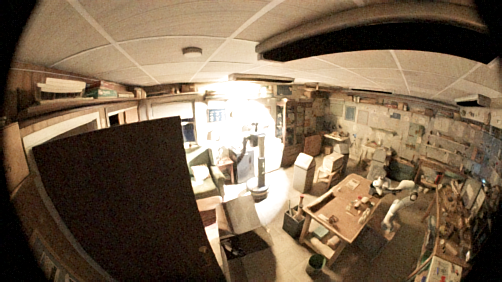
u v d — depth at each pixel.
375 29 0.274
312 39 0.493
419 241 0.917
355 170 3.728
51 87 0.162
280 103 3.907
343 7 0.307
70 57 0.243
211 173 3.069
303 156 3.034
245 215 1.486
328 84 3.476
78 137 0.285
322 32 0.456
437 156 1.819
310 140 4.574
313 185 3.276
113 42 0.372
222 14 0.421
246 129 3.814
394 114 3.040
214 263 0.824
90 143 0.327
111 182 0.398
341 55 0.856
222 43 0.754
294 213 2.032
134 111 2.106
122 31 0.330
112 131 0.388
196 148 2.990
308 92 4.413
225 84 3.270
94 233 0.309
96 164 0.350
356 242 1.433
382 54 0.614
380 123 3.497
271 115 4.118
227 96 3.145
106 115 0.988
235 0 0.336
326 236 1.657
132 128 0.441
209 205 2.240
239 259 1.372
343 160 3.527
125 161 0.436
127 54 0.574
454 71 0.256
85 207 0.297
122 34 0.351
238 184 3.437
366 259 1.180
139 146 0.469
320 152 5.230
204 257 0.752
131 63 0.764
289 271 1.327
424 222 1.188
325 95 4.864
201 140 3.274
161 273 0.561
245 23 0.507
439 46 0.137
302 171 2.935
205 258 0.758
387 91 2.366
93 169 0.340
